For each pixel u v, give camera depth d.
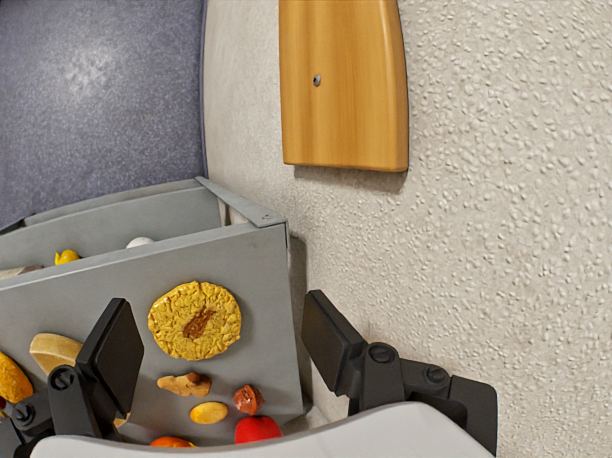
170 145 0.803
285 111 0.200
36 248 0.272
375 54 0.102
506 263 0.083
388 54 0.096
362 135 0.128
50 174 0.498
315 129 0.167
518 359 0.073
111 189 0.695
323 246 0.226
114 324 0.053
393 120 0.108
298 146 0.193
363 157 0.132
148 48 0.609
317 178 0.211
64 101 0.456
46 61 0.316
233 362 0.216
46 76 0.348
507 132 0.071
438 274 0.120
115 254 0.144
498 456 0.063
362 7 0.096
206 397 0.205
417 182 0.123
